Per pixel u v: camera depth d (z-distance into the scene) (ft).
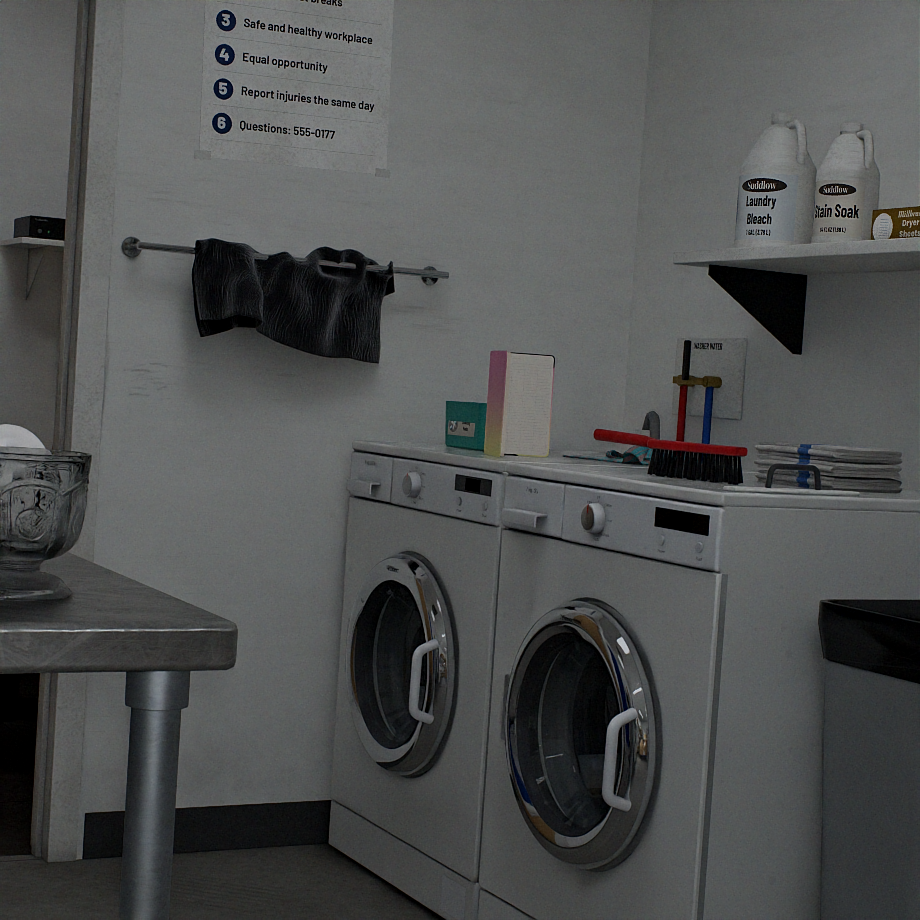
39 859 12.465
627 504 9.783
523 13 13.692
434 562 11.833
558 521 10.422
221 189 12.681
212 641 4.655
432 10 13.340
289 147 12.890
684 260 12.065
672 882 9.291
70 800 12.435
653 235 14.068
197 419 12.714
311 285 12.707
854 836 8.911
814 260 11.131
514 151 13.736
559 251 13.978
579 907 10.080
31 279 20.467
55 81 20.665
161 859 4.738
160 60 12.415
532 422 12.123
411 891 11.957
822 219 11.210
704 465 10.133
